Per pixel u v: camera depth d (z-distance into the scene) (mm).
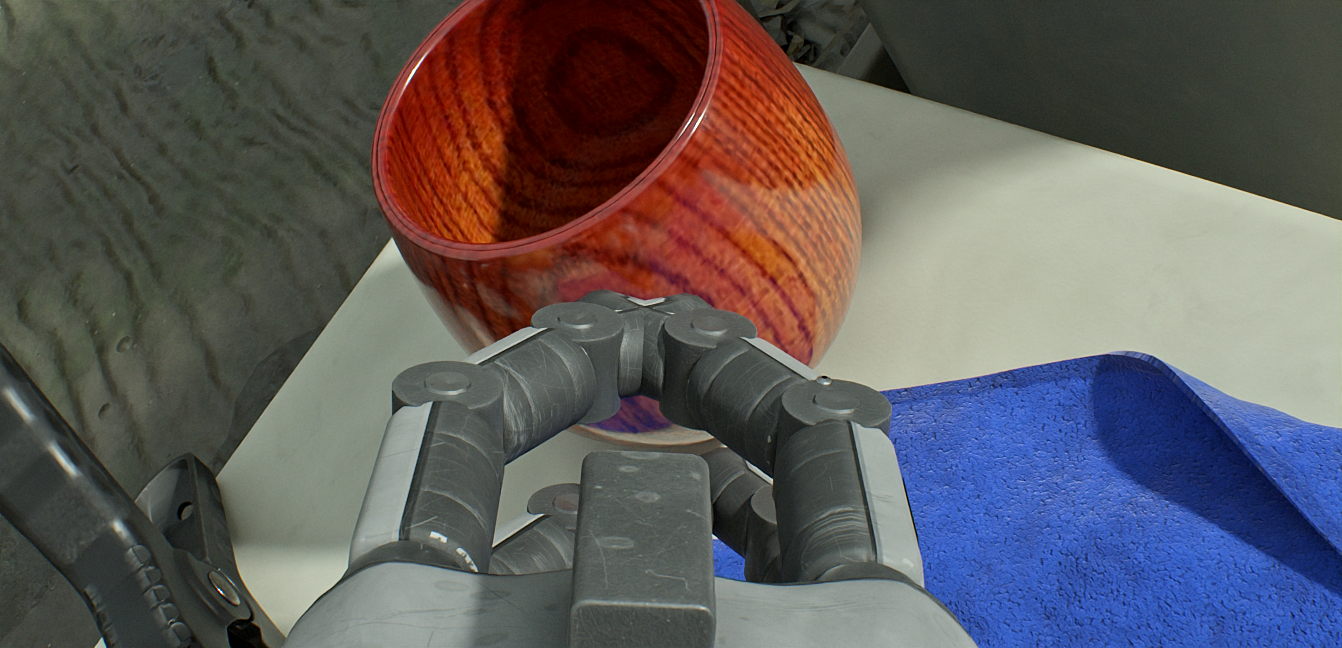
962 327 393
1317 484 313
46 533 369
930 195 420
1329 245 361
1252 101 538
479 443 235
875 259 416
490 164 414
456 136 400
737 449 261
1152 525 333
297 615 430
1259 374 351
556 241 325
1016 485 356
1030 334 383
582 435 382
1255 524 325
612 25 401
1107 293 380
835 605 187
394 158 369
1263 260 367
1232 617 314
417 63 378
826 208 360
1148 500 339
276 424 475
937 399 381
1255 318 359
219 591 386
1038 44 593
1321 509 310
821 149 361
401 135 375
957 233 410
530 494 420
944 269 405
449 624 182
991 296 394
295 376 484
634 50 409
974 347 388
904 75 686
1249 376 352
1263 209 375
